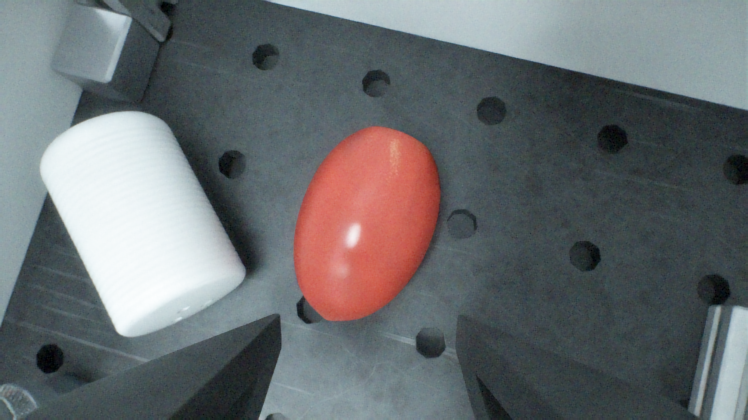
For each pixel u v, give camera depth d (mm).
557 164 234
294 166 242
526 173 234
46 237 246
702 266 224
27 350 240
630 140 233
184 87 251
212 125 247
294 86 247
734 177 240
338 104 244
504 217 233
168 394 88
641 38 200
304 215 197
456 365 226
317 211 192
